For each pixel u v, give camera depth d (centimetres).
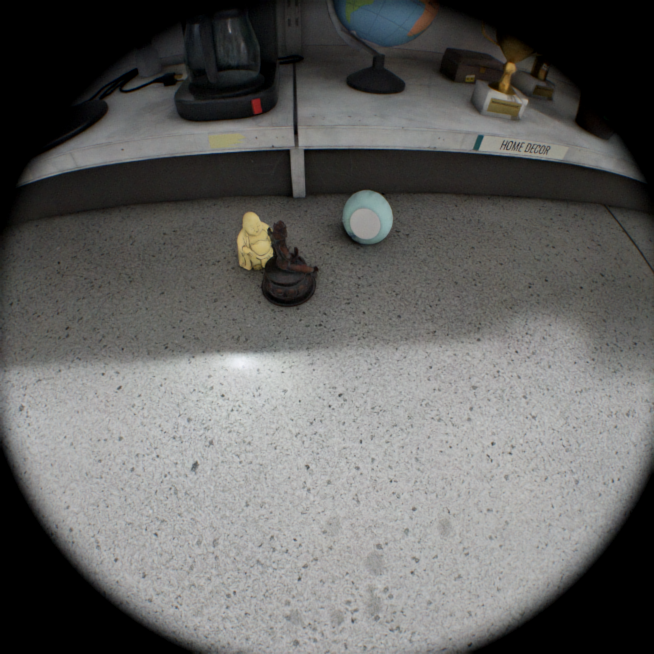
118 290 46.4
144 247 51.6
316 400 38.3
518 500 32.6
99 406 36.5
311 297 46.9
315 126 45.9
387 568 29.0
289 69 62.5
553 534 30.5
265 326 43.8
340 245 53.2
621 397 39.6
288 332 43.4
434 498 32.7
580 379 41.0
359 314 45.6
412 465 34.6
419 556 29.6
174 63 68.6
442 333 44.3
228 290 47.0
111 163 46.3
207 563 28.5
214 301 45.8
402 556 29.6
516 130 50.7
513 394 39.6
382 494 32.9
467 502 32.5
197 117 45.9
